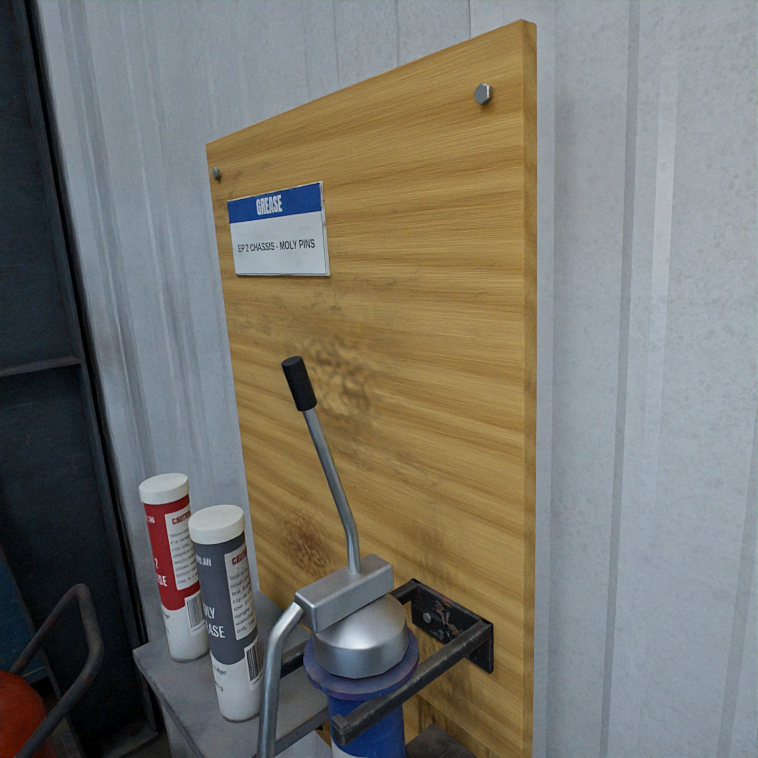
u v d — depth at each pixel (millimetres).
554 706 518
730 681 387
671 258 365
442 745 555
